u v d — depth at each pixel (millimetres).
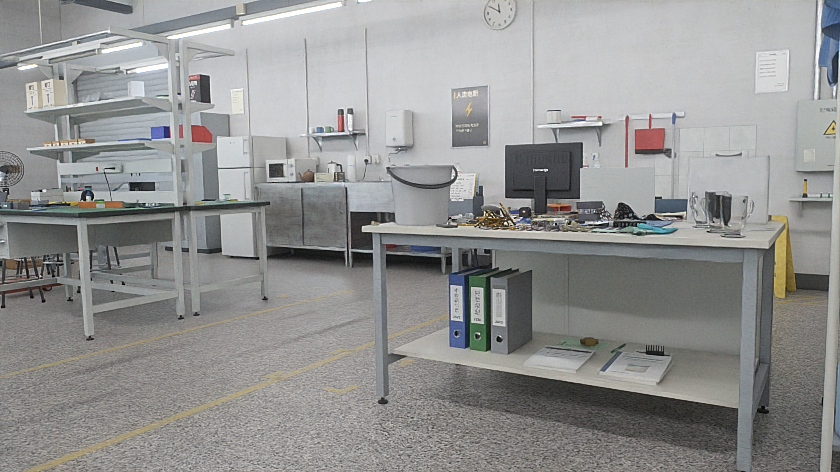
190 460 2239
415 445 2338
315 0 5538
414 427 2505
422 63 6924
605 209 2815
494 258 3283
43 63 5007
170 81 4333
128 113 5052
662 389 2225
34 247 4550
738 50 5317
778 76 5179
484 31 6508
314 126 7799
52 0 10316
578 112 6076
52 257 6874
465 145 6736
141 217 4205
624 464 2156
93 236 4915
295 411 2696
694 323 2801
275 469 2161
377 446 2334
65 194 5156
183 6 8844
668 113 5642
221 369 3303
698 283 2778
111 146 4533
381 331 2731
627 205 2653
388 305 4866
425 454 2261
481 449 2295
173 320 4463
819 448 2247
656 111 5705
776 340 3683
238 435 2452
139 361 3468
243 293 5465
